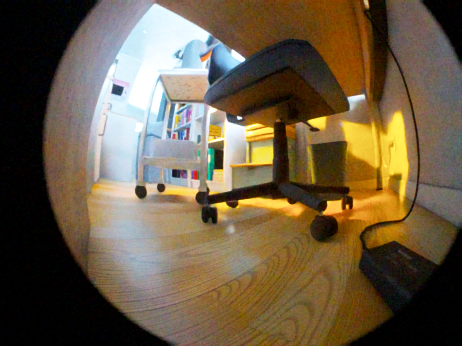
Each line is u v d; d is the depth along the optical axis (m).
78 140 0.103
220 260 0.199
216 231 0.345
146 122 0.676
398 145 0.579
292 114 0.536
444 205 0.125
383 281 0.067
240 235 0.328
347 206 0.546
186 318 0.058
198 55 0.975
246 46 0.641
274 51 0.335
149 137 1.697
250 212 0.590
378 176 0.815
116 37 0.127
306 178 1.114
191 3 0.351
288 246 0.259
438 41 0.075
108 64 0.172
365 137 0.998
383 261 0.093
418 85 0.246
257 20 0.483
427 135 0.250
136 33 1.638
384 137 0.905
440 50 0.083
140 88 3.511
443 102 0.138
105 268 0.068
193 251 0.216
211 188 1.451
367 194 0.739
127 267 0.099
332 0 0.333
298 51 0.309
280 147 0.549
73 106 0.063
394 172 0.677
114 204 0.363
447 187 0.129
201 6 0.378
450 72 0.080
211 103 0.572
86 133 0.150
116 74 1.933
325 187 0.518
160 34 1.913
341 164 0.726
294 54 0.317
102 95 0.453
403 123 0.463
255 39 0.596
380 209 0.386
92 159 0.407
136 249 0.157
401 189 0.496
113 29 0.089
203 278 0.139
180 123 1.980
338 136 1.126
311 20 0.460
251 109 0.595
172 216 0.423
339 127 1.129
